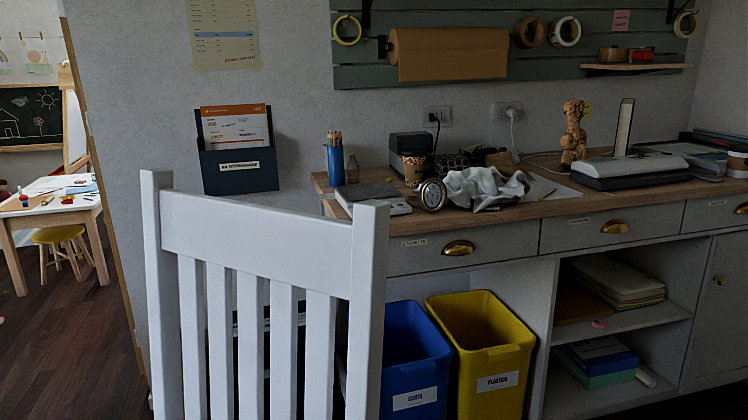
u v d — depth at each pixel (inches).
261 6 60.00
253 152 63.01
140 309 68.17
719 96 77.88
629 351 72.18
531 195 55.66
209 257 28.15
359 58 64.18
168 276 31.08
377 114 68.42
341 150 59.26
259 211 25.59
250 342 27.76
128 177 62.17
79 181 122.13
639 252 74.30
